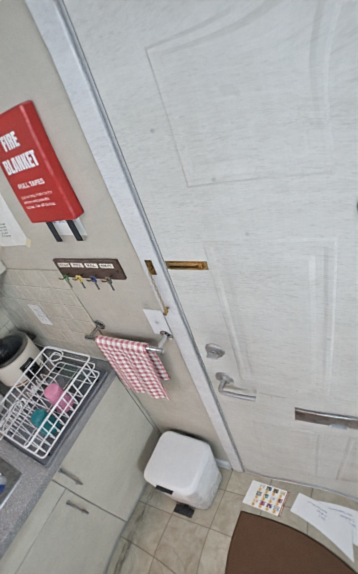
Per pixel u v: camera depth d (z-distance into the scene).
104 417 1.286
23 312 1.346
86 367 1.305
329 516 1.320
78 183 0.705
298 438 1.103
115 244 0.795
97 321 1.112
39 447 0.969
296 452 1.196
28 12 0.485
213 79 0.439
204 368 1.037
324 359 0.760
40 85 0.558
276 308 0.710
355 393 0.802
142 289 0.880
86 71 0.505
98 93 0.532
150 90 0.493
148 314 0.945
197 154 0.541
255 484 1.550
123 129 0.565
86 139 0.598
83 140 0.617
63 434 1.076
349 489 1.285
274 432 1.143
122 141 0.584
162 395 1.141
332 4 0.342
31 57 0.526
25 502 0.898
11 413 1.144
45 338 1.446
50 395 1.073
